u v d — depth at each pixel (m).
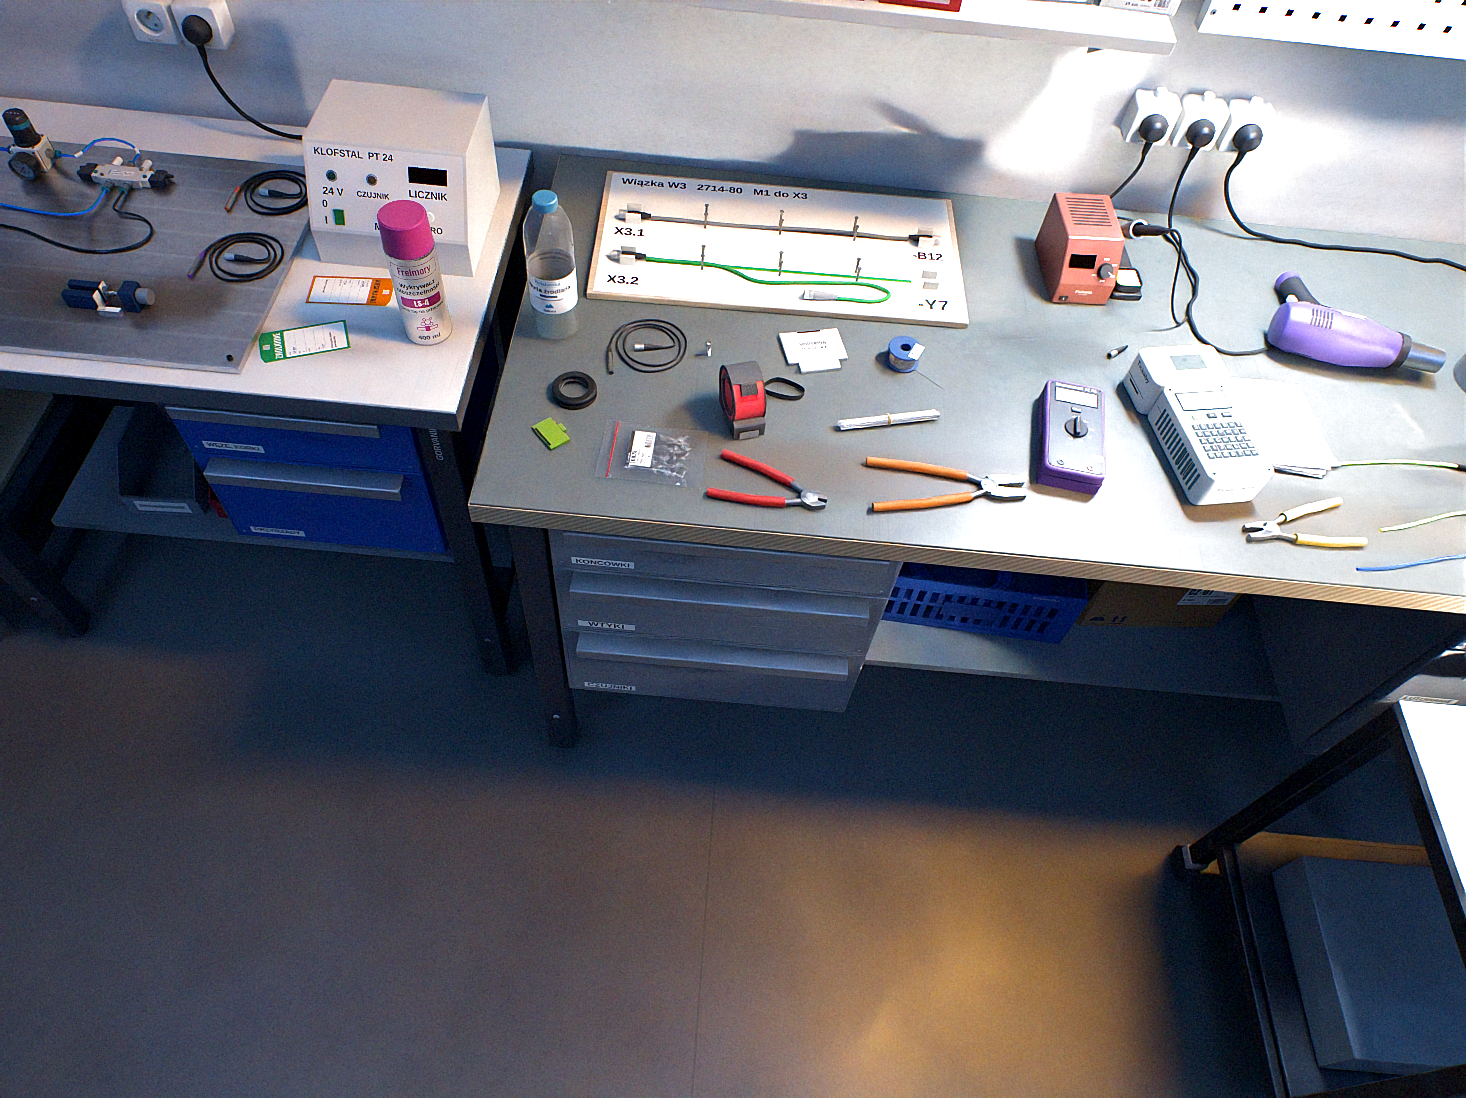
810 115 1.629
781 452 1.353
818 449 1.361
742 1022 1.758
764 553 1.323
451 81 1.621
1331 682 1.732
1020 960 1.851
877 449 1.369
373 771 1.967
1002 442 1.392
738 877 1.901
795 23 1.508
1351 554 1.323
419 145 1.402
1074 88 1.563
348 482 1.519
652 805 1.968
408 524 1.646
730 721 2.081
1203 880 1.960
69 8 1.561
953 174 1.702
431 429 1.449
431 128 1.426
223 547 2.233
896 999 1.798
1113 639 2.024
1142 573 1.300
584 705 2.078
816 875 1.913
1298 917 1.662
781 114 1.631
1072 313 1.554
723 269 1.537
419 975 1.765
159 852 1.852
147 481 2.072
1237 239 1.689
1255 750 2.128
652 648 1.593
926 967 1.832
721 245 1.568
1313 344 1.483
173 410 1.391
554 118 1.663
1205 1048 1.787
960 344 1.497
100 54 1.621
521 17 1.527
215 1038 1.687
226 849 1.864
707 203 1.625
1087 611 1.982
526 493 1.285
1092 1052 1.771
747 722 2.082
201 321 1.399
